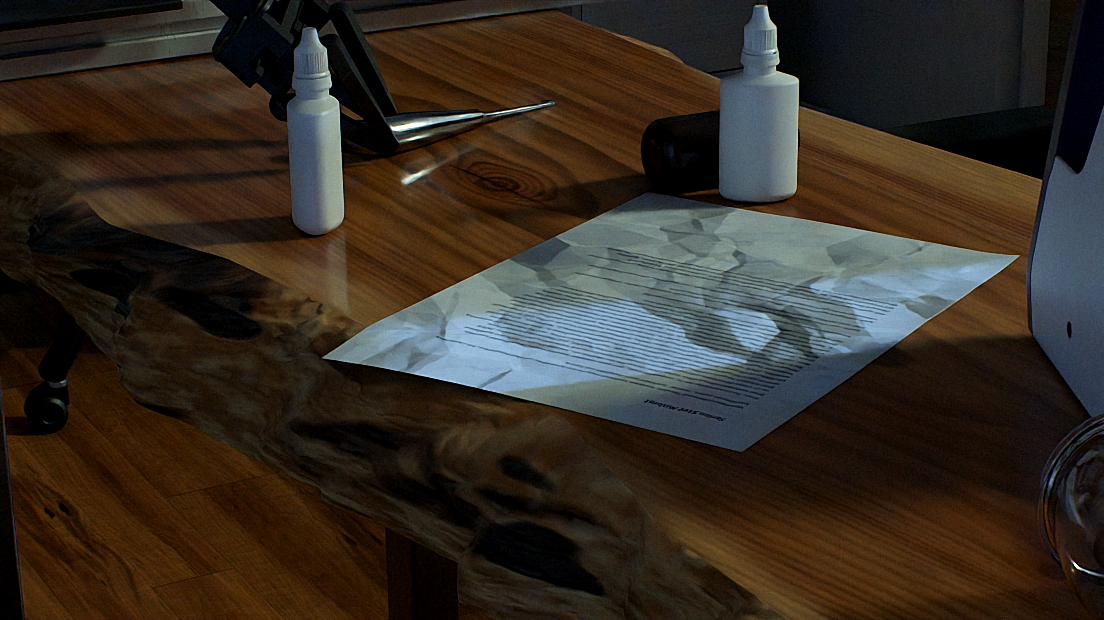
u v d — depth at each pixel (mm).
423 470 971
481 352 1039
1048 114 1692
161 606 2469
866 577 827
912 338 1050
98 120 1417
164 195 1269
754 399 983
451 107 1433
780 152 1230
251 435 1062
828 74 3871
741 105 1221
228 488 2752
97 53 1531
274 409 1061
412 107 1435
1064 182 982
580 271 1140
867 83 3781
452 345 1047
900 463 921
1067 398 981
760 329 1062
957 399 982
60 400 2902
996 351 1034
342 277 1138
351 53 1344
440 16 1641
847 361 1023
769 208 1234
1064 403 976
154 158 1337
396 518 981
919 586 820
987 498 889
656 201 1246
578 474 921
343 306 1099
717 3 3597
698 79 1490
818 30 3874
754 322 1071
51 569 2554
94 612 2457
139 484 2765
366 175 1300
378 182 1287
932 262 1145
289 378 1068
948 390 991
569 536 897
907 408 973
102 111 1436
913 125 1657
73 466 2817
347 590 2500
